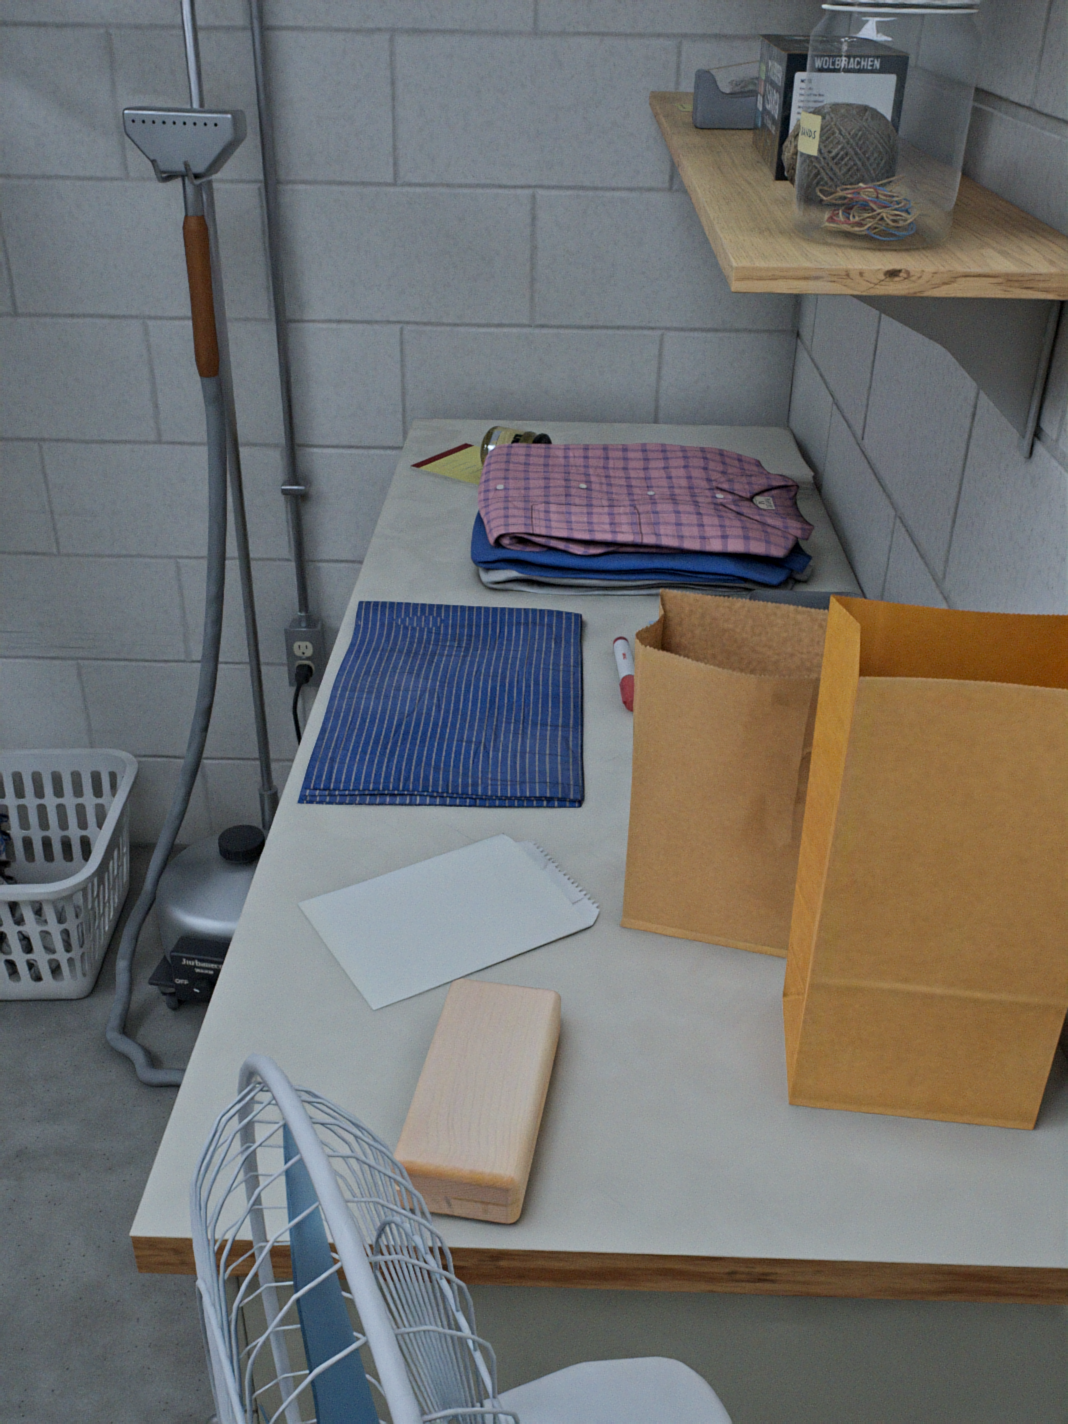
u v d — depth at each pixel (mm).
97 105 1926
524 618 1442
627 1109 862
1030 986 794
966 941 785
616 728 1281
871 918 787
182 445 2180
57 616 2345
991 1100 843
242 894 2071
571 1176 814
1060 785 726
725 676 873
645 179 1955
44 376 2129
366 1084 877
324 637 2350
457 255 2017
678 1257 769
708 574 1515
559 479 1655
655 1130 847
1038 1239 779
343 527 2245
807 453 1953
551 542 1517
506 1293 812
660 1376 538
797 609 958
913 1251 771
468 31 1864
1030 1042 815
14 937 2109
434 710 1294
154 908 2423
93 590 2317
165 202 1991
